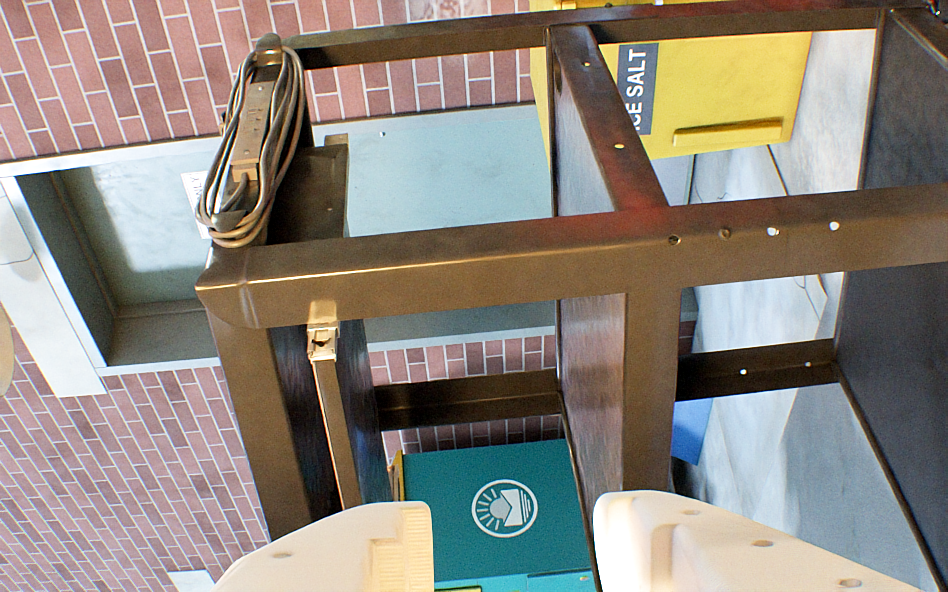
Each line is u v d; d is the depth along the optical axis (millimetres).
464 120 2883
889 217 937
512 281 946
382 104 2833
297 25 2614
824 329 2357
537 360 3766
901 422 1491
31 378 3633
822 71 2192
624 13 1364
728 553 75
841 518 2323
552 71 1436
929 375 1381
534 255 931
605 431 1260
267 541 4662
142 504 4349
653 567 83
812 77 2259
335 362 942
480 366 3767
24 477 4136
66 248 3289
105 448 4005
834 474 2356
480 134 3277
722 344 3308
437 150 3315
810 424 2510
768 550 75
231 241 979
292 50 1304
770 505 2911
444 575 3692
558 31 1334
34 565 4743
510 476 3935
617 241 933
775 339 2731
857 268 964
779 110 2379
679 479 4206
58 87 2684
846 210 950
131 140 2850
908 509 1476
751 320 2948
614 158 1058
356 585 73
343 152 1215
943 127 1264
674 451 3859
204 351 3616
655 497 92
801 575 69
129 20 2550
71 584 4913
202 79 2715
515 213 3556
